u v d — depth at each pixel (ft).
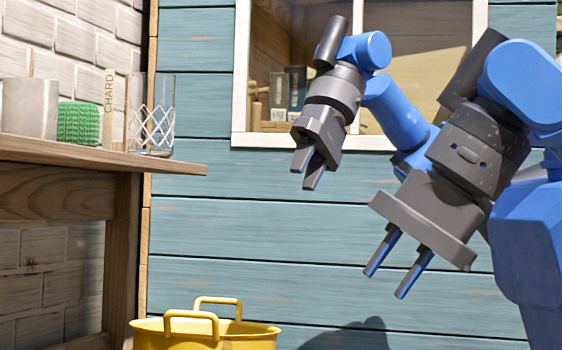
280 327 7.798
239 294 7.893
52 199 6.236
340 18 6.469
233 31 8.039
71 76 7.058
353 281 7.674
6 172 5.648
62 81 6.913
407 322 7.556
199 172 7.144
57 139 5.685
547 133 3.789
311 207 7.792
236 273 7.908
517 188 5.377
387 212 4.027
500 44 3.931
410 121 6.692
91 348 6.864
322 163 6.258
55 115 5.142
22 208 5.846
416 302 7.547
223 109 8.017
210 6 8.114
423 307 7.533
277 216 7.855
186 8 8.167
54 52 6.799
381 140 7.670
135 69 8.287
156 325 6.936
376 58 6.376
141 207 8.500
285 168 7.864
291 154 7.858
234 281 7.908
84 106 5.688
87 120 5.684
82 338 6.820
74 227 7.158
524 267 5.187
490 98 3.975
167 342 6.302
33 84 5.069
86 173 6.741
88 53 7.336
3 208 5.622
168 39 8.178
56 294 6.885
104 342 7.089
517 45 3.892
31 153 4.576
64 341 7.027
